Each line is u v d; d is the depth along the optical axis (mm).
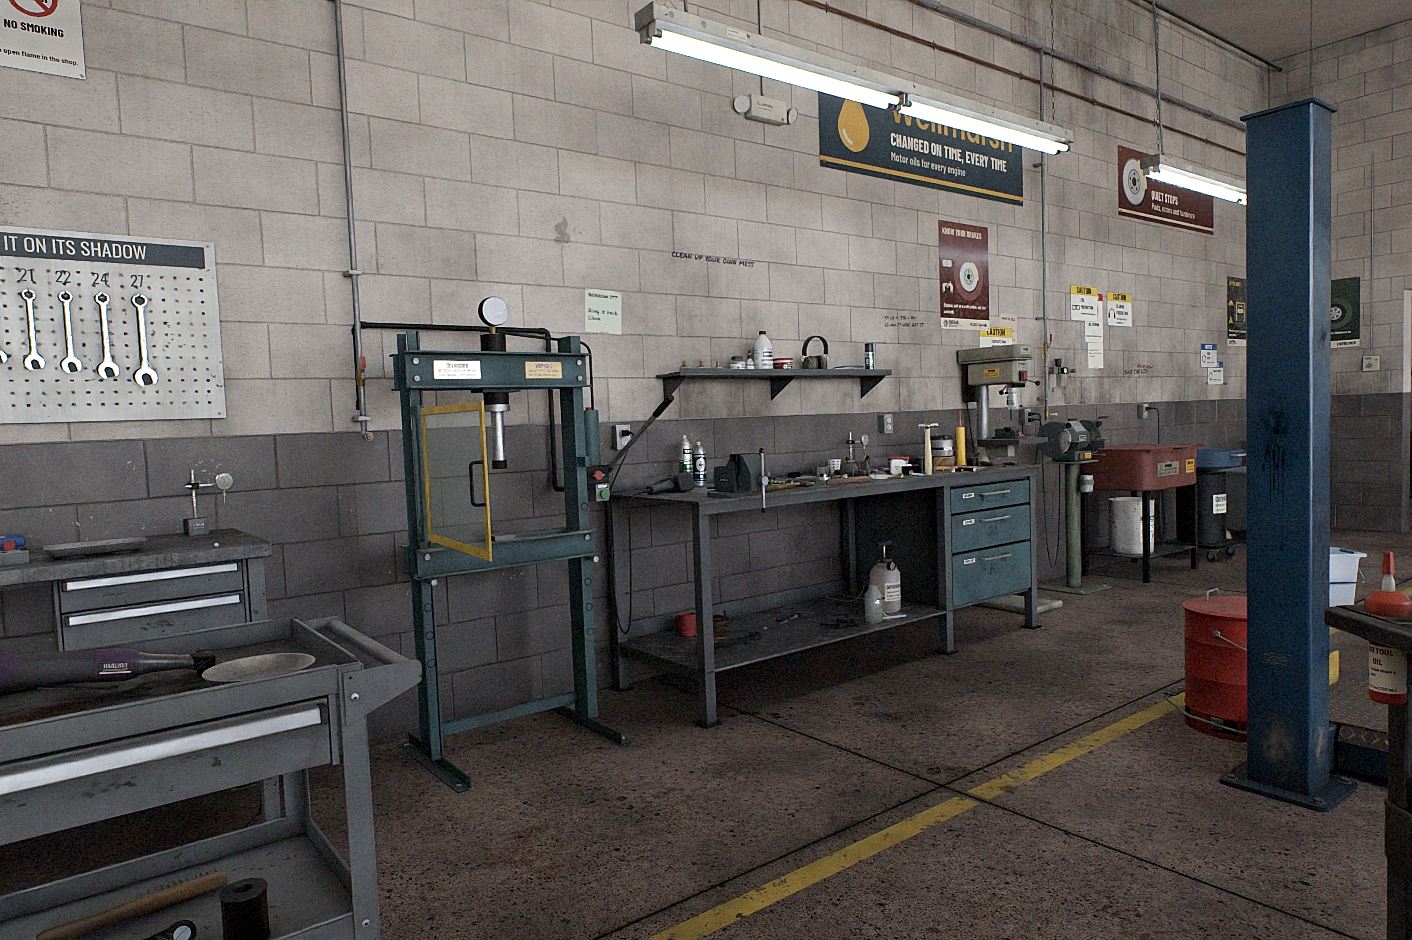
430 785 3056
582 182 3949
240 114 3119
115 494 2925
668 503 4280
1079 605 5426
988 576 4641
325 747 1285
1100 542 6706
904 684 3986
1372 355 7844
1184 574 6271
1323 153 2619
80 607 2396
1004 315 5890
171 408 2996
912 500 4625
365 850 1319
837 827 2630
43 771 1069
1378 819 2552
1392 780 1438
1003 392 5595
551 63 3843
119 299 2900
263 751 1235
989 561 4643
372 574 3436
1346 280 7957
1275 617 2725
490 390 3271
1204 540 6770
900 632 4929
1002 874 2330
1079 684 3891
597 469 3561
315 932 1282
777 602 4662
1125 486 6063
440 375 3146
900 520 4697
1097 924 2089
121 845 2691
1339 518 8126
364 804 1317
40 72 2776
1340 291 7999
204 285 3046
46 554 2565
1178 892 2213
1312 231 2586
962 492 4491
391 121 3436
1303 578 2657
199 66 3040
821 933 2096
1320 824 2536
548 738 3471
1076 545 5876
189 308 3021
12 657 1238
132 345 2924
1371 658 1381
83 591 2399
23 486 2778
